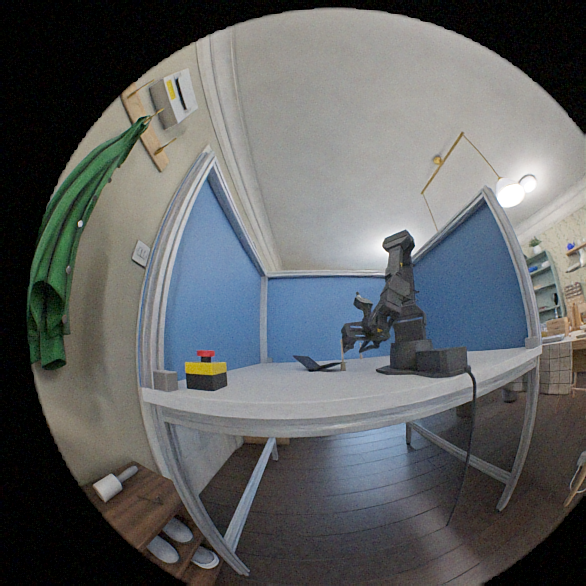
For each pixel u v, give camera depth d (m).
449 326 0.892
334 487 0.764
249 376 0.519
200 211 0.420
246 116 0.787
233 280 0.755
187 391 0.254
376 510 0.539
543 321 1.763
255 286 1.123
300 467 0.982
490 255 0.580
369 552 0.275
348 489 0.738
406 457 0.996
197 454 0.646
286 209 2.111
